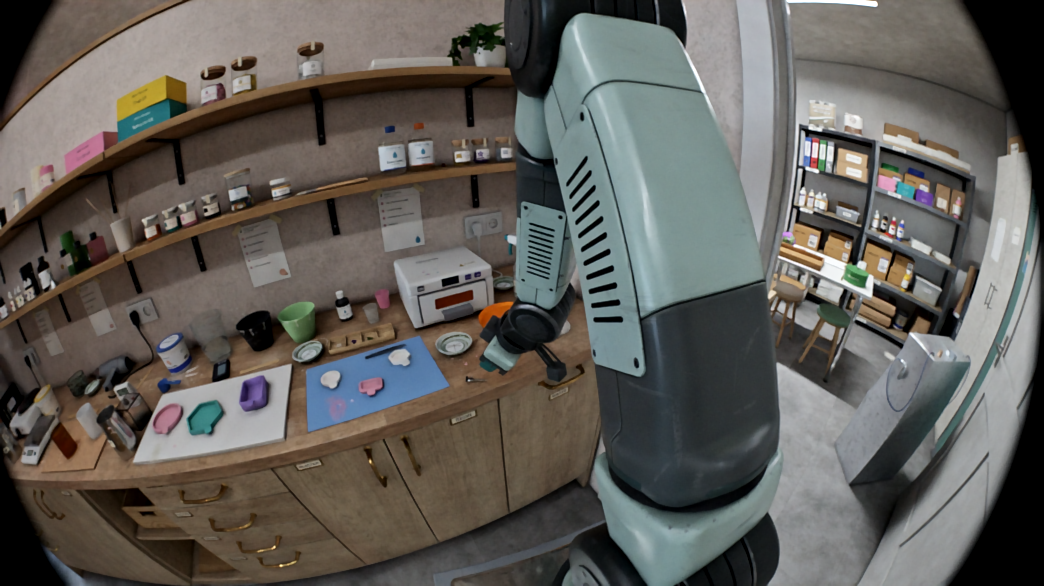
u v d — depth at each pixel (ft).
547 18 0.398
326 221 3.105
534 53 0.467
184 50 1.553
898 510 1.493
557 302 1.190
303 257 3.100
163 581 1.183
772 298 3.356
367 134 2.990
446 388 2.285
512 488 3.213
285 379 2.248
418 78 2.541
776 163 1.375
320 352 2.608
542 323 1.262
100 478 0.751
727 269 0.362
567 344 2.722
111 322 1.857
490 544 3.414
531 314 1.263
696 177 0.372
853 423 3.140
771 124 1.288
